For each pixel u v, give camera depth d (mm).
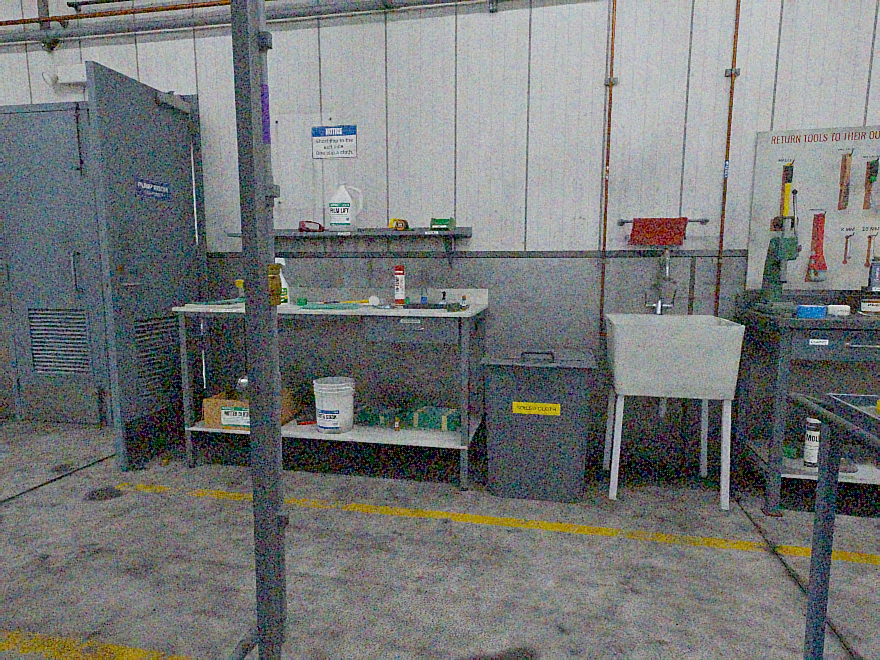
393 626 1784
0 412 4193
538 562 2166
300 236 3247
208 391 3789
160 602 1915
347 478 3012
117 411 3060
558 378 2609
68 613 1860
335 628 1775
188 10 3495
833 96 2837
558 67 3087
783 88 2877
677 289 3100
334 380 3165
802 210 2897
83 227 3835
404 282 3421
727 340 2521
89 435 3782
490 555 2217
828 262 2902
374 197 3395
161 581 2041
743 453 2956
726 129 2953
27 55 3770
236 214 3599
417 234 3054
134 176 3114
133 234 3118
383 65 3285
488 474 2794
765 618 1835
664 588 1998
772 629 1781
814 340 2444
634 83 3017
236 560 2182
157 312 3321
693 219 2965
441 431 3058
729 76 2921
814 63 2836
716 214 3013
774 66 2874
